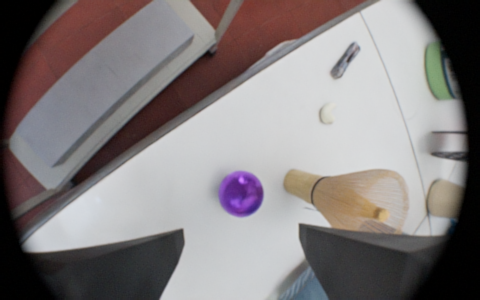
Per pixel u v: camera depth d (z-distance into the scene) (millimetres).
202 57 1090
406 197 138
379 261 50
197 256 201
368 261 55
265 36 1192
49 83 868
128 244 72
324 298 185
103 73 676
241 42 1150
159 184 184
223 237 208
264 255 225
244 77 200
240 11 1132
